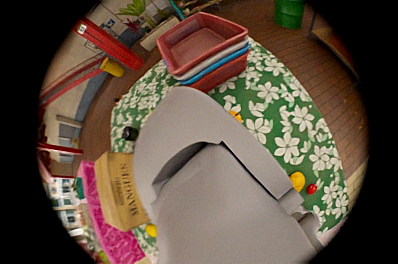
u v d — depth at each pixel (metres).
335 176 0.208
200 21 0.443
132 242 1.170
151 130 0.075
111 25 2.323
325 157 0.247
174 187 0.051
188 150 0.060
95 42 1.163
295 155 0.307
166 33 0.453
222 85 0.471
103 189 0.371
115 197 0.332
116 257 0.718
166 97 0.092
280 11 0.876
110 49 1.540
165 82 0.625
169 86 0.601
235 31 0.300
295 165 0.300
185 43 0.511
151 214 0.055
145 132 0.083
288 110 0.343
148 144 0.071
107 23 2.127
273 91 0.378
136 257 0.988
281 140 0.339
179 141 0.056
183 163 0.071
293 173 0.288
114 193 0.338
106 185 0.358
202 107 0.054
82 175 1.130
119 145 0.717
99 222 0.939
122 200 0.354
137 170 0.070
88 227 0.800
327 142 0.253
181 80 0.374
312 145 0.283
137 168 0.071
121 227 0.282
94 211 0.984
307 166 0.277
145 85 0.715
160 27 1.972
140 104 0.686
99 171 0.410
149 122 0.089
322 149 0.260
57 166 6.468
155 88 0.652
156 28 2.059
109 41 1.362
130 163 0.491
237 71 0.451
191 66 0.320
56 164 6.403
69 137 5.621
